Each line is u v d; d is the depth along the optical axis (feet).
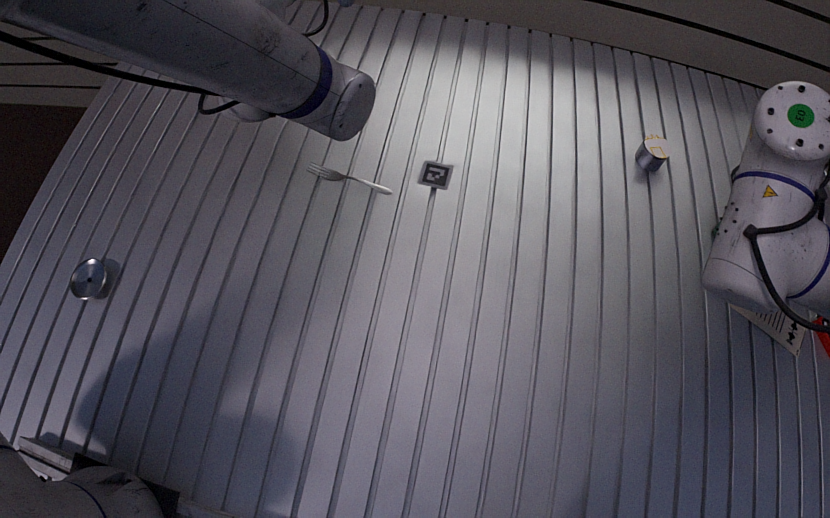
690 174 2.890
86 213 2.650
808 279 1.334
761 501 1.960
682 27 3.580
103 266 2.400
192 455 2.068
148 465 2.029
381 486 2.045
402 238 2.610
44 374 2.193
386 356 2.323
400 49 3.284
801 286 1.362
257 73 1.305
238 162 2.821
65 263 2.495
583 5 3.656
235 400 2.200
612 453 2.110
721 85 3.282
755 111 1.384
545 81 3.178
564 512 1.989
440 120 2.985
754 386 2.256
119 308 2.386
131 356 2.271
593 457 2.104
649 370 2.295
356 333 2.371
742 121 3.117
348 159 2.837
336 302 2.441
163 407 2.163
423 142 2.903
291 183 2.803
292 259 2.585
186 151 2.860
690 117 3.097
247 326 2.370
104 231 2.596
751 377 2.265
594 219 2.689
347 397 2.228
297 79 1.495
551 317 2.423
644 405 2.214
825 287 1.316
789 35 3.283
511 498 2.023
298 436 2.136
